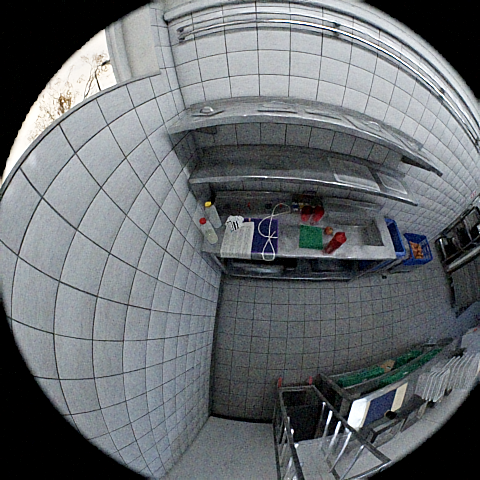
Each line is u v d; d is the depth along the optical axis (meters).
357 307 1.568
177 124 0.489
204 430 0.606
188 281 0.935
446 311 1.138
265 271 1.666
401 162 0.702
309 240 1.034
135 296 0.457
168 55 0.248
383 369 0.896
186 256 0.910
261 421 0.895
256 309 1.654
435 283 1.485
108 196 0.320
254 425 0.815
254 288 1.774
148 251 0.556
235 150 0.885
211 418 0.852
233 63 0.384
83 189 0.214
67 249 0.178
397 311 1.439
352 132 0.447
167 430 0.275
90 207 0.253
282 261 1.527
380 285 1.664
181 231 0.837
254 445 0.470
